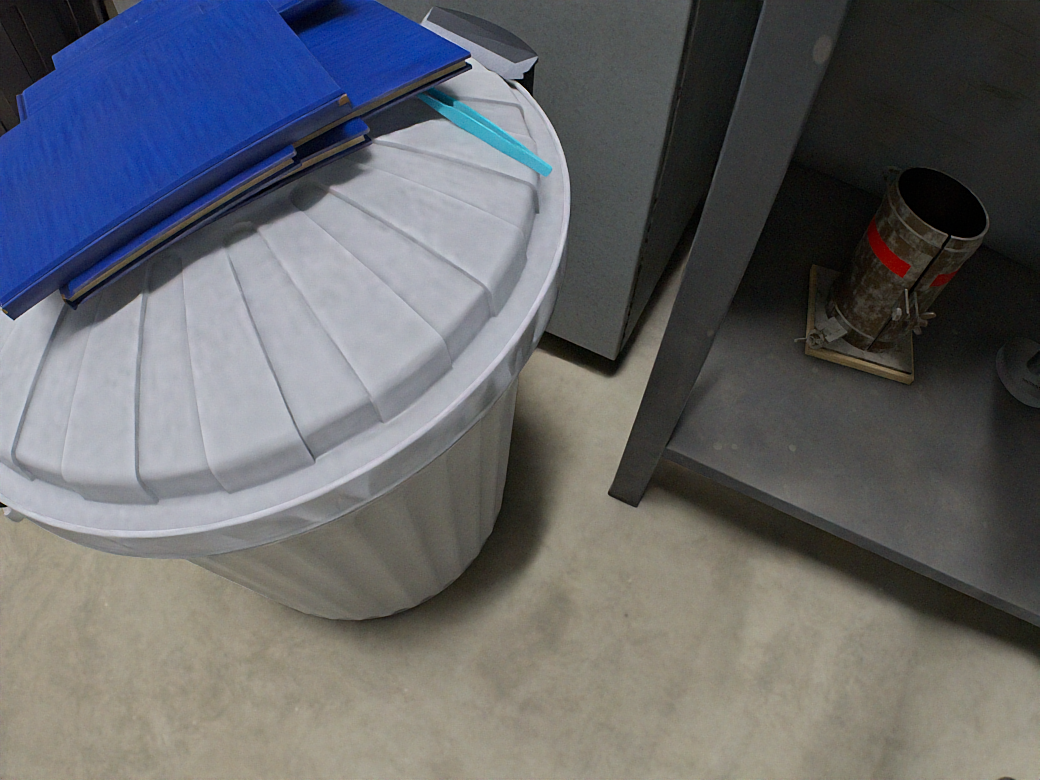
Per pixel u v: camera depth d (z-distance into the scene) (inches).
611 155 22.98
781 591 29.56
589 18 18.80
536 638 28.44
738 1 23.62
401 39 13.91
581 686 27.33
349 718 26.33
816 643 28.14
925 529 23.88
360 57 13.49
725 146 13.76
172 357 10.97
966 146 29.97
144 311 11.18
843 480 25.11
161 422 10.66
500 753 25.73
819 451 25.81
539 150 16.24
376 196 12.69
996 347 28.86
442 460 15.80
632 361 36.51
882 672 27.22
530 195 14.23
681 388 22.03
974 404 27.06
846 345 27.90
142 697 26.14
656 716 26.58
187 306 11.17
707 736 26.04
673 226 32.91
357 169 12.91
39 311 11.18
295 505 11.02
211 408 10.71
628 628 28.74
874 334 26.67
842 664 27.54
